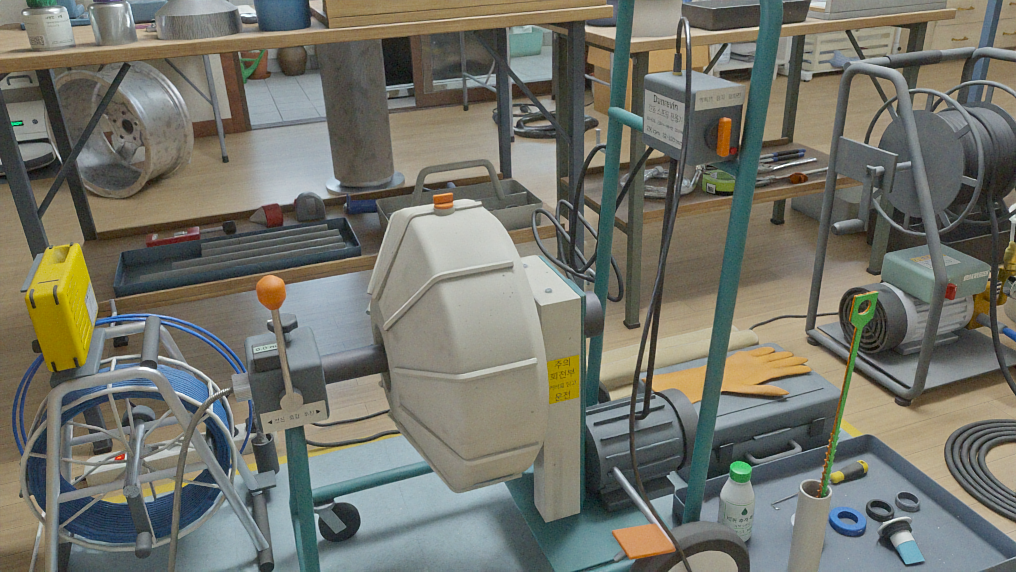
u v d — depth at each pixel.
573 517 1.237
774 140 2.458
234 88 3.955
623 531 1.074
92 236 1.913
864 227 1.644
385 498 1.470
